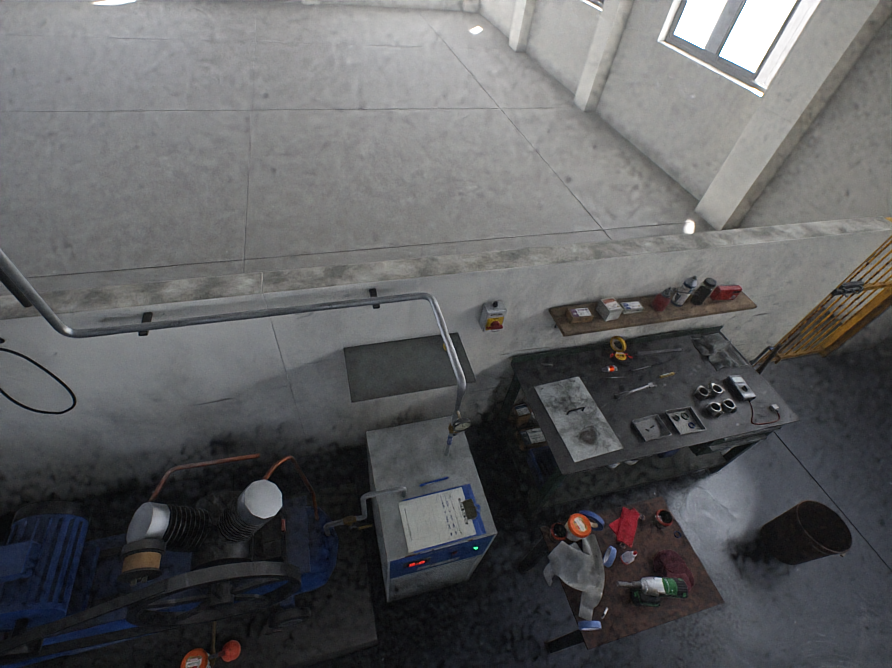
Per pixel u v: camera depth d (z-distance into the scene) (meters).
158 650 2.038
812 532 2.784
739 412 2.542
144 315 1.713
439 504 1.886
